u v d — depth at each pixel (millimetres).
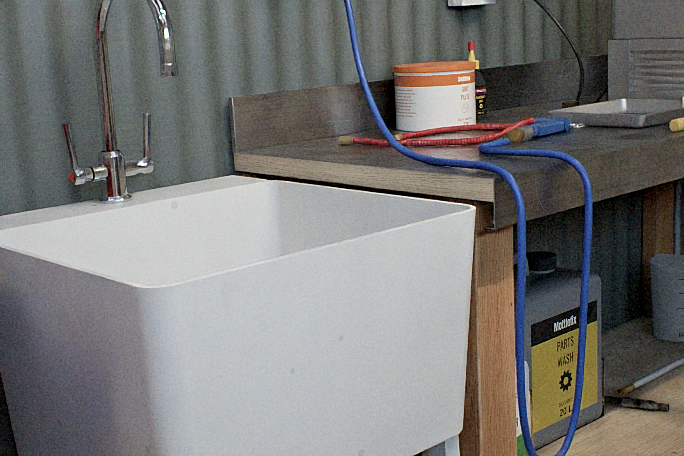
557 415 2138
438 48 2287
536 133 1879
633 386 2400
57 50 1681
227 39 1906
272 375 1261
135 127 1789
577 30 2614
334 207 1714
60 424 1382
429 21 2253
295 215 1791
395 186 1630
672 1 2181
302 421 1310
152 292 1136
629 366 2567
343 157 1771
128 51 1763
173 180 1857
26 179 1669
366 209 1657
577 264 2736
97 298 1216
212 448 1217
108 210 1621
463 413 1544
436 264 1433
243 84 1932
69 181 1720
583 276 1597
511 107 2449
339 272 1308
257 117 1945
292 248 1808
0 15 1604
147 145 1723
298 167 1798
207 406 1201
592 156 1635
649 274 2928
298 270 1260
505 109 2428
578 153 1670
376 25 2153
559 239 2669
